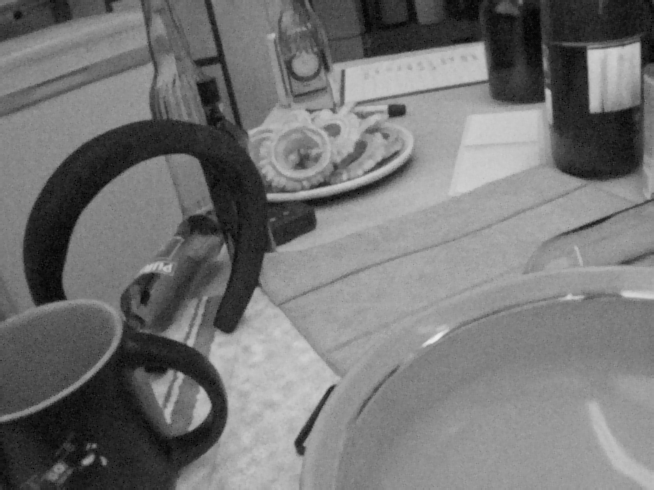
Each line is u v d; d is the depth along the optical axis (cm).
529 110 72.7
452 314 25.7
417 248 48.0
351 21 385.9
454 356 26.1
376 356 23.8
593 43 47.6
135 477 27.7
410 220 51.9
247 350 40.8
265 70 251.1
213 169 40.9
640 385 26.3
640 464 24.8
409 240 49.7
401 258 47.2
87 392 25.1
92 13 247.0
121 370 27.0
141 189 169.0
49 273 32.6
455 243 48.0
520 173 56.3
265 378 37.9
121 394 26.8
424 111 79.3
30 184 149.1
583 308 26.1
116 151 33.4
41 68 141.5
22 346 31.3
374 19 583.6
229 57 250.1
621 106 49.6
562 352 27.2
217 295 47.9
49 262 32.4
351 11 382.9
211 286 50.1
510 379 27.5
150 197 171.3
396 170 63.9
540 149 61.7
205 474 31.8
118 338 27.4
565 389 27.4
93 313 30.9
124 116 160.9
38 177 150.0
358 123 61.5
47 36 156.2
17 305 153.7
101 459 26.1
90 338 32.0
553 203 51.0
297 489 29.9
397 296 42.7
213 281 50.8
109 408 26.2
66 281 161.1
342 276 45.9
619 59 47.9
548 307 26.2
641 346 26.0
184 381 39.2
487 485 25.5
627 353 26.4
